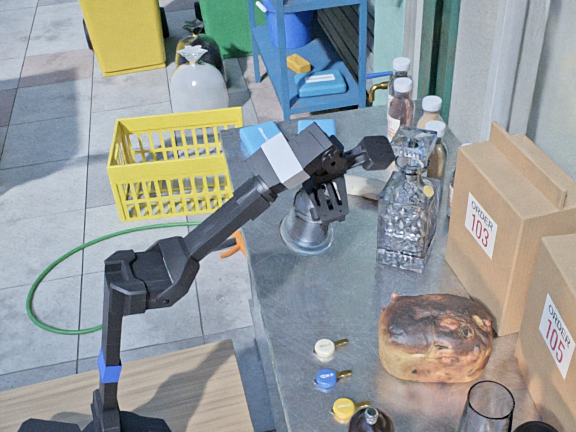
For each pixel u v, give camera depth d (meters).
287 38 3.073
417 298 1.058
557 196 0.952
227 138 1.629
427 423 0.985
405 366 1.017
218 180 2.587
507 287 1.036
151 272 0.940
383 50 2.419
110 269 0.942
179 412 1.256
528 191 0.994
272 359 1.114
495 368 1.055
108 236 2.577
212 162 2.530
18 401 1.296
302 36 3.085
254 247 1.311
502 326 1.087
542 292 0.928
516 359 1.057
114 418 1.042
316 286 1.218
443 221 1.341
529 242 0.981
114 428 1.040
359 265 1.255
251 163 0.930
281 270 1.256
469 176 1.081
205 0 3.511
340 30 3.413
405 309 1.035
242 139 1.595
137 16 3.482
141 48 3.597
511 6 1.695
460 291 1.188
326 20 3.673
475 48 1.799
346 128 1.634
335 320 1.152
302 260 1.274
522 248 0.985
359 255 1.276
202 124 2.824
